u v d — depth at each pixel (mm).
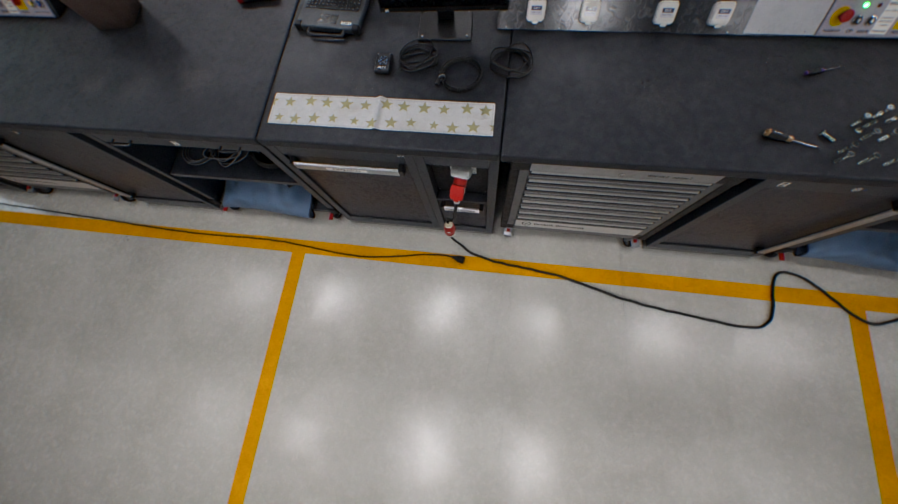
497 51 1324
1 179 2345
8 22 1590
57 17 1571
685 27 1266
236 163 1839
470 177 1527
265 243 2279
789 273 1955
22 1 1540
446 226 1804
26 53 1525
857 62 1190
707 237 1788
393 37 1384
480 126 1238
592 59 1280
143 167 1797
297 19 1411
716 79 1215
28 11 1565
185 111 1365
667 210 1526
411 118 1271
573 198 1516
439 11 1340
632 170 1230
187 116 1357
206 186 2098
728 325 1908
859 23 1184
